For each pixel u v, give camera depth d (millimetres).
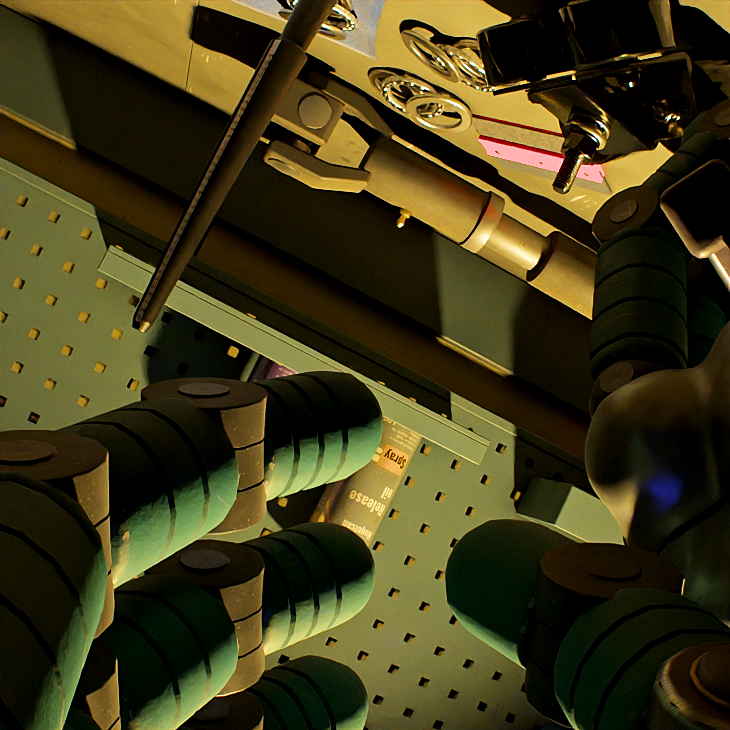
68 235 988
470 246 820
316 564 219
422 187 795
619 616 183
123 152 1009
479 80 668
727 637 173
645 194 347
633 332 305
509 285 1096
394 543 1054
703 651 164
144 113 1015
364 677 1044
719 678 149
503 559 219
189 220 562
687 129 423
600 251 347
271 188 1042
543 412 1125
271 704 222
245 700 220
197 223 563
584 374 1113
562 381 1107
